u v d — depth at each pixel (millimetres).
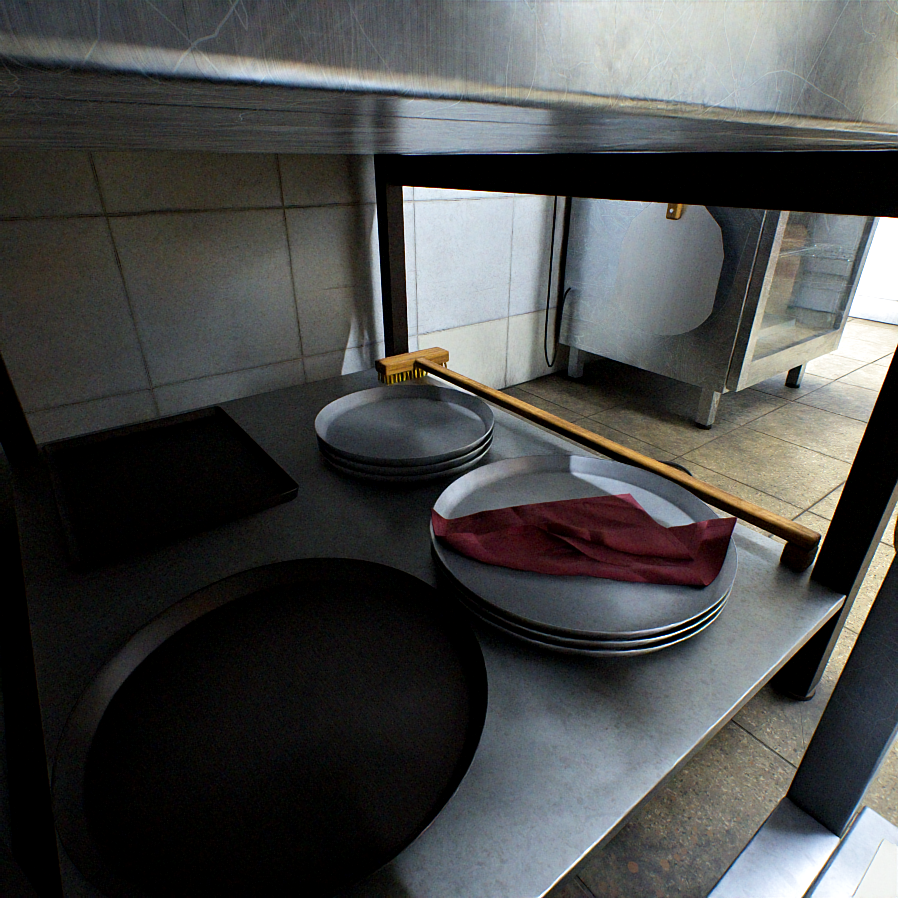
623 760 484
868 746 385
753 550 746
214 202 1102
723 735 715
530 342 1790
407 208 1357
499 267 1599
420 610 643
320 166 1198
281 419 1117
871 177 559
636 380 1869
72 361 1056
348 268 1322
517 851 420
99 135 286
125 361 1110
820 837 420
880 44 205
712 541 705
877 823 429
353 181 1253
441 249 1459
